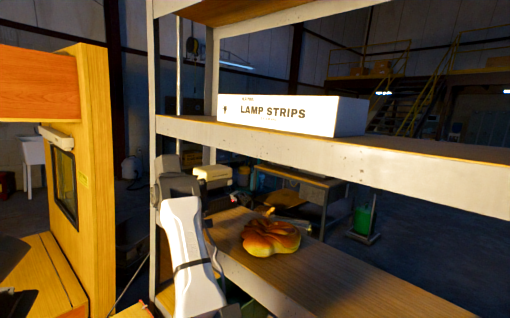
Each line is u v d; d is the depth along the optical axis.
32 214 3.436
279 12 0.713
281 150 0.462
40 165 4.347
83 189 1.483
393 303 0.492
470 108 9.816
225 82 6.708
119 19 4.913
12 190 4.182
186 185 0.463
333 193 3.318
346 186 3.576
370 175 0.359
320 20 9.529
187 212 0.425
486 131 9.246
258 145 0.500
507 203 0.273
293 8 0.682
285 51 8.431
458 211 4.518
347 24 10.932
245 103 0.597
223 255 0.611
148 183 4.888
